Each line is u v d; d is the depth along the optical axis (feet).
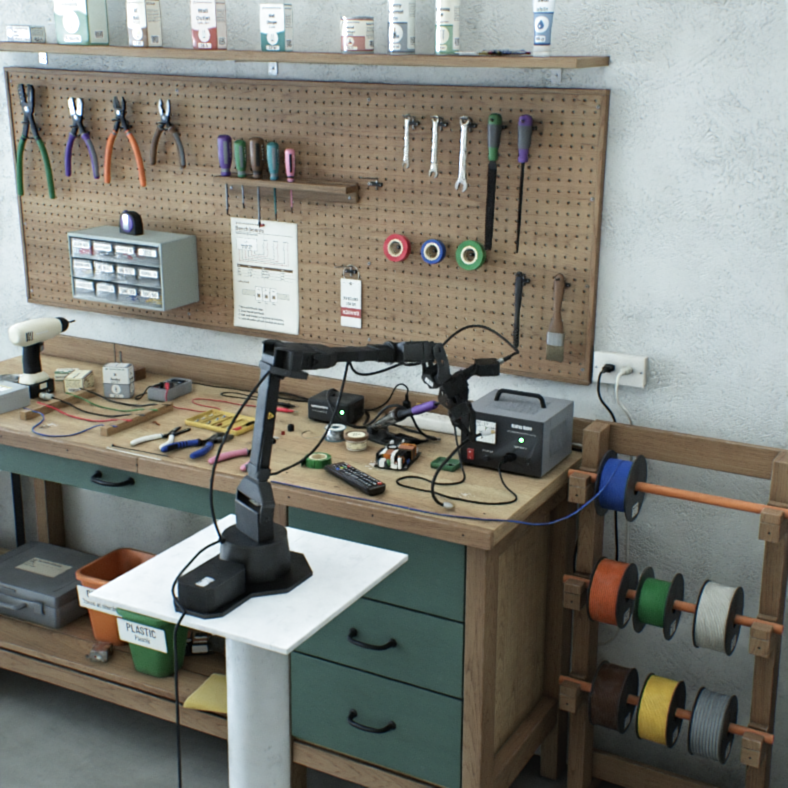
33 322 10.613
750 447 8.603
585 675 9.443
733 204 8.569
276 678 7.607
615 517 9.321
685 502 9.299
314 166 10.047
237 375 11.012
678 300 8.926
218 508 9.200
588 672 9.467
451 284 9.707
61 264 11.682
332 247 10.162
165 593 7.283
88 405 10.512
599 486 8.673
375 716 8.965
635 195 8.884
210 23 9.809
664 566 9.520
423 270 9.798
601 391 9.397
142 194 10.993
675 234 8.815
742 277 8.665
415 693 8.732
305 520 8.823
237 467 9.044
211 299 10.921
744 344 8.777
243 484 7.434
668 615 8.714
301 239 10.291
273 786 7.802
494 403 9.148
